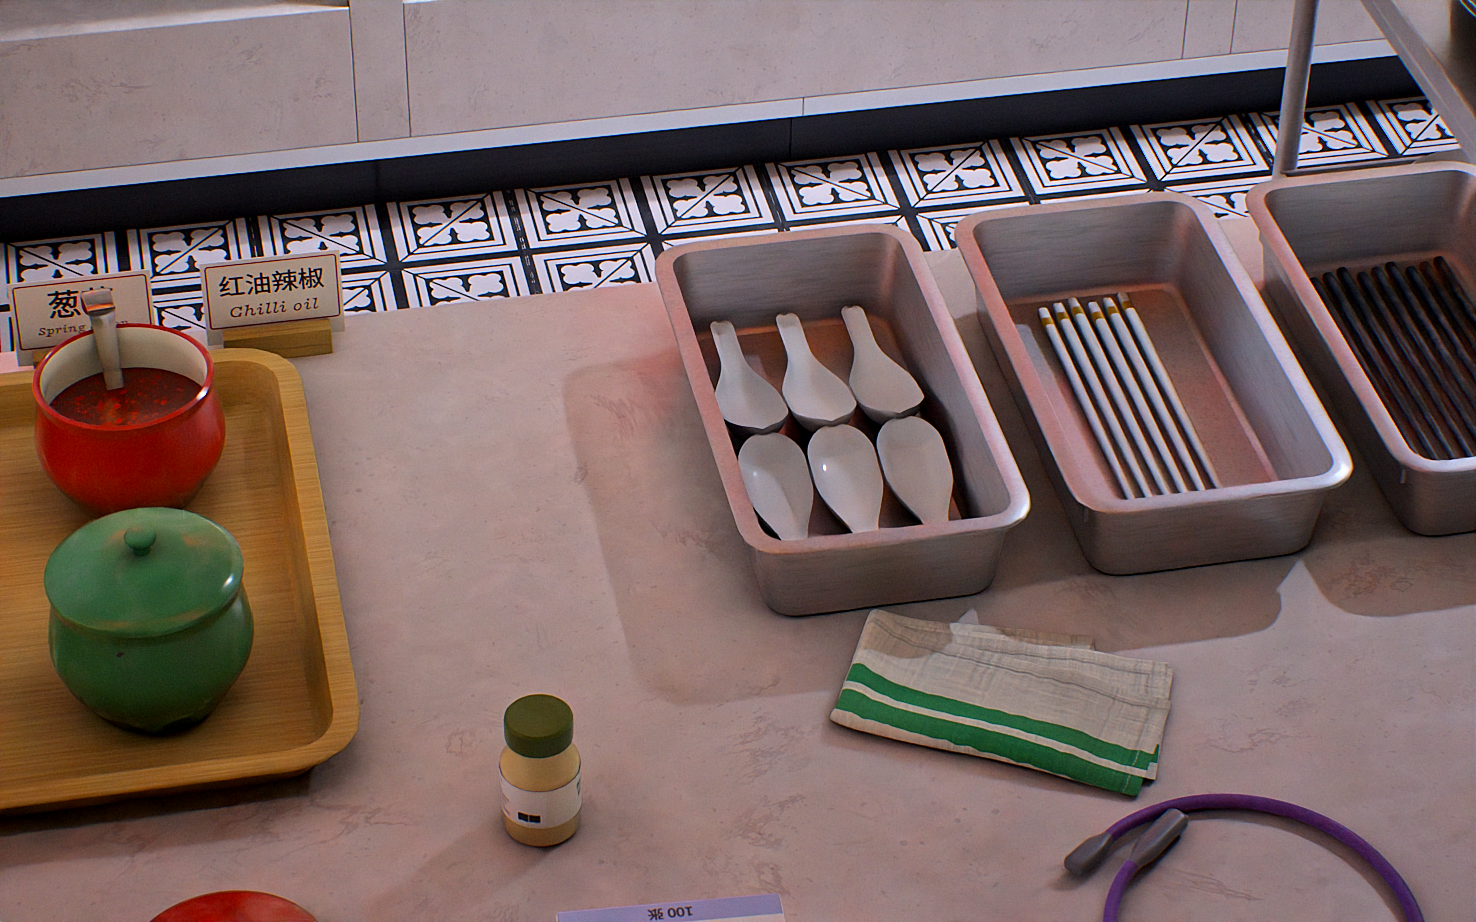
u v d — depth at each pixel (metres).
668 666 1.974
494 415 2.164
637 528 2.074
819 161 4.060
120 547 1.890
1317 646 1.992
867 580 1.997
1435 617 2.014
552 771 1.826
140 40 3.718
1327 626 2.007
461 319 2.246
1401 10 3.215
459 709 1.943
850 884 1.835
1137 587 2.034
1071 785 1.897
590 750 1.917
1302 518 2.036
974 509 2.067
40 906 1.817
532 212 3.969
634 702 1.949
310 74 3.787
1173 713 1.945
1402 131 4.122
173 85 3.760
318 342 2.207
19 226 3.901
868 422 2.157
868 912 1.818
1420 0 3.280
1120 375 2.191
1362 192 2.274
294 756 1.870
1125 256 2.264
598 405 2.173
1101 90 4.087
